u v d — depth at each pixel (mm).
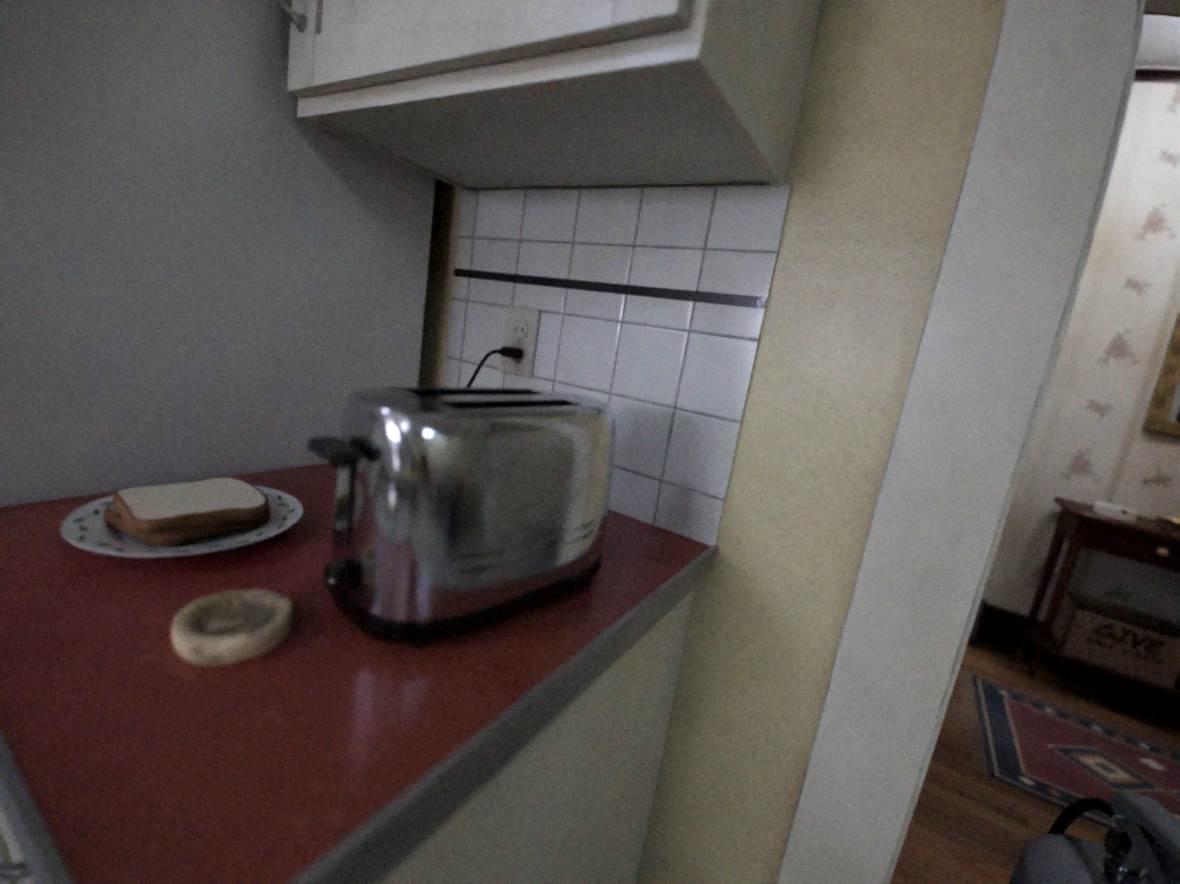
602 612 500
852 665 620
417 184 867
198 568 471
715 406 697
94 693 318
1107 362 2231
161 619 396
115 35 531
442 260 966
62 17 493
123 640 368
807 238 628
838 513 633
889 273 586
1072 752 1811
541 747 427
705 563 684
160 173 591
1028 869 653
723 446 695
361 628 408
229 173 646
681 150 581
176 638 360
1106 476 2260
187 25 579
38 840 228
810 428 642
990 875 1299
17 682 315
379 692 356
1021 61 497
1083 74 473
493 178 817
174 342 638
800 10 545
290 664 369
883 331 593
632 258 747
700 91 443
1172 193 2074
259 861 241
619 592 544
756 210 650
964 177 529
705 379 701
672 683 726
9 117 482
